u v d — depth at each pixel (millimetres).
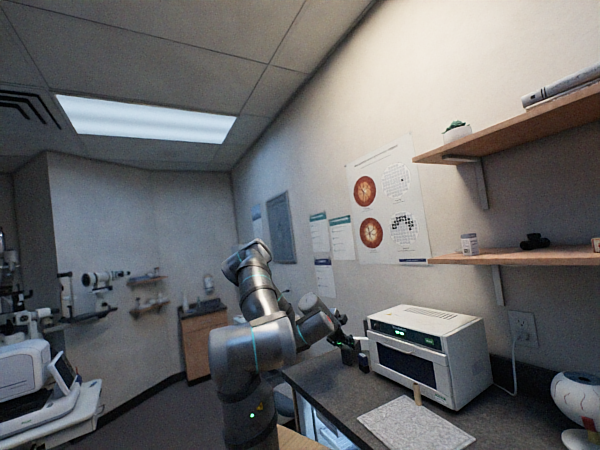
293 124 2034
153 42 1328
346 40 1452
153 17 1192
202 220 3393
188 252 3272
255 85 1790
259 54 1507
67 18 1139
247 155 2984
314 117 1784
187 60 1480
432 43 1042
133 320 2754
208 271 3367
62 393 1482
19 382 1340
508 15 826
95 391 1647
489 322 960
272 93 1910
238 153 3005
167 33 1286
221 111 2058
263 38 1395
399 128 1211
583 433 673
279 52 1505
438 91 1040
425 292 1177
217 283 3407
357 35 1379
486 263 712
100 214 2613
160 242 3131
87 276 2170
